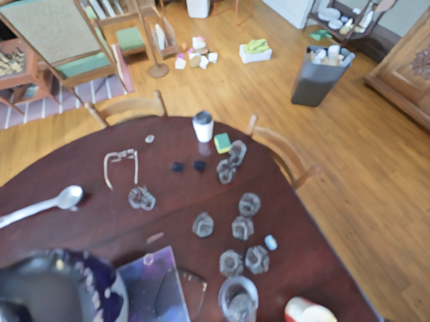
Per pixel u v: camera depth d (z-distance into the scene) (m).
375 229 1.329
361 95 2.007
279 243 0.613
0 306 0.266
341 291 0.545
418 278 1.178
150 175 0.749
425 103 1.651
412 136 1.724
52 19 1.372
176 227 0.646
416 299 1.126
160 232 0.639
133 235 0.636
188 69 2.303
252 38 2.623
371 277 1.187
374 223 1.350
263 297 0.543
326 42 2.530
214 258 0.596
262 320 0.517
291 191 0.702
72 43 1.559
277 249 0.605
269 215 0.659
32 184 0.741
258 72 2.243
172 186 0.723
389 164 1.585
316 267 0.577
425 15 1.459
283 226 0.640
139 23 2.915
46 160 0.796
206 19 2.929
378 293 1.145
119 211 0.679
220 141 0.796
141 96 2.079
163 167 0.766
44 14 1.329
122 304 0.382
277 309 0.528
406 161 1.596
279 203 0.680
